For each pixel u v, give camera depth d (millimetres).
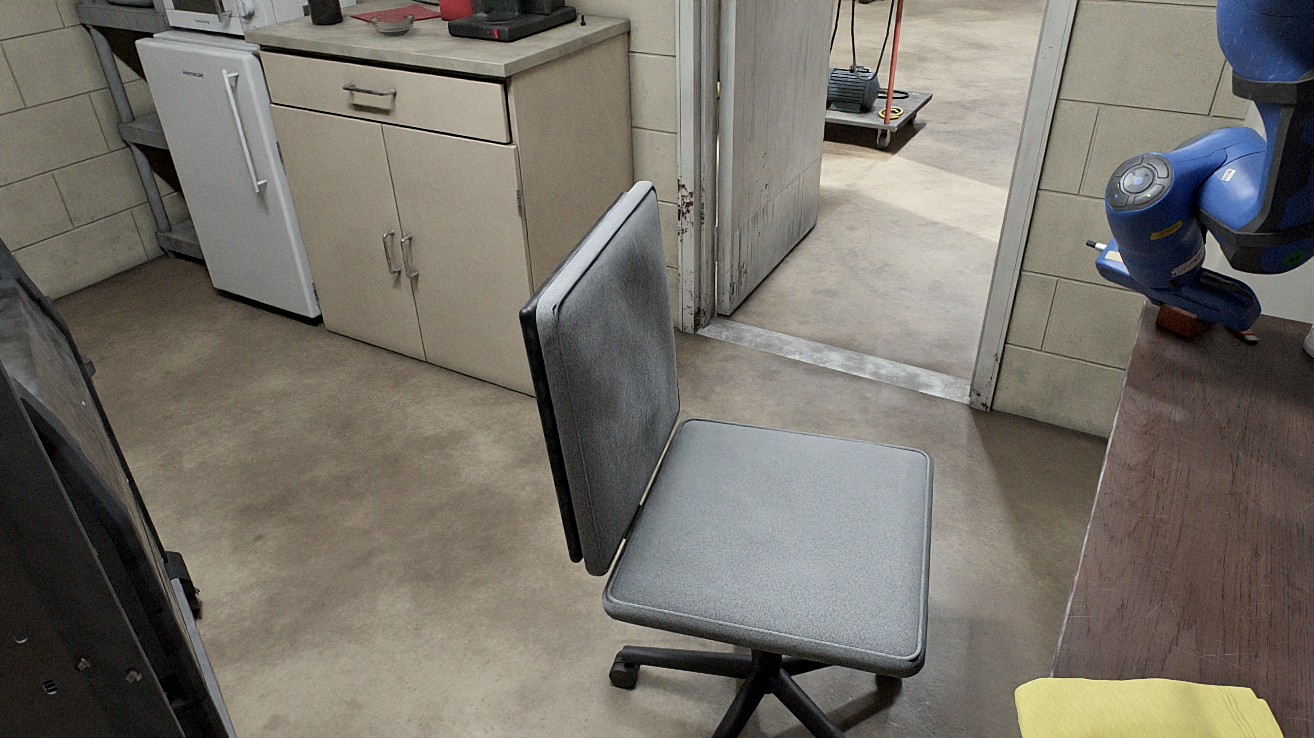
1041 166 2009
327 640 1765
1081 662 773
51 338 1359
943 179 3815
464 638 1762
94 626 945
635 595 1233
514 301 2327
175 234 3248
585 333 1092
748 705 1489
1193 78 1795
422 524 2046
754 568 1264
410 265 2465
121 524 1069
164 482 2197
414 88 2146
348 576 1912
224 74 2382
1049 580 1856
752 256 2879
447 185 2247
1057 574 1869
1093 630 802
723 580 1243
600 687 1656
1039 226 2085
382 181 2359
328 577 1911
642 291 1302
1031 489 2100
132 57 3063
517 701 1634
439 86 2104
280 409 2455
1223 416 1071
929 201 3611
